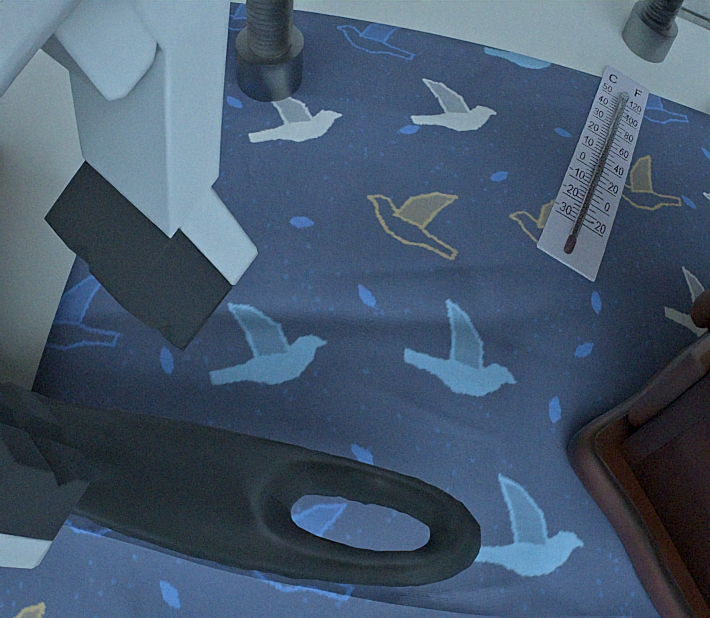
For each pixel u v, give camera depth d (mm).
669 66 312
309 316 219
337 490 148
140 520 139
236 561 138
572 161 263
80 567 172
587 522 193
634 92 292
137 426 151
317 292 224
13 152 243
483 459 201
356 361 213
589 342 224
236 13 290
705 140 285
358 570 137
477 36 299
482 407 209
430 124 266
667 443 167
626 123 280
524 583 183
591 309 231
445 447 202
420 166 254
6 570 168
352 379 210
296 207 239
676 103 296
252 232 233
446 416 207
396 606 178
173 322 68
